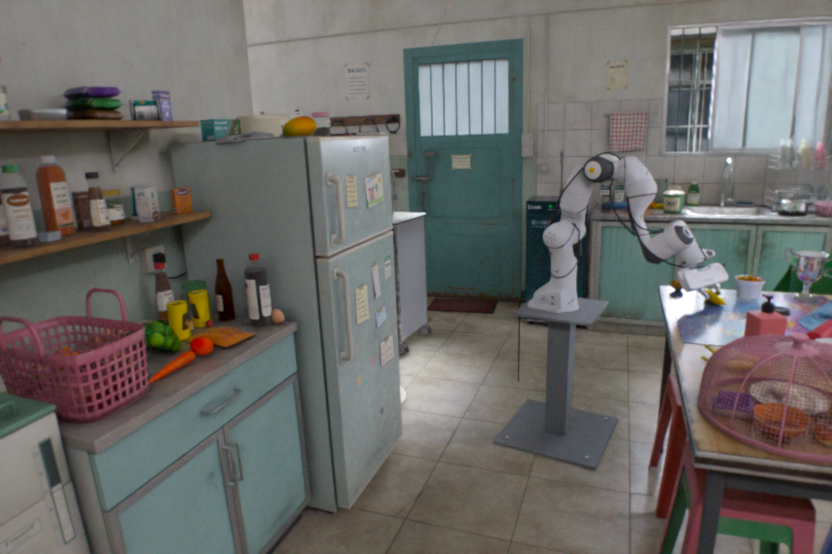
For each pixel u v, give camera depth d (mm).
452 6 4181
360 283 1990
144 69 1799
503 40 4115
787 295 2075
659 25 3740
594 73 3962
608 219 3617
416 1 4263
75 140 1580
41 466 1104
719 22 3628
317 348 1867
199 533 1464
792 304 1968
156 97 1726
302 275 1813
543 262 3883
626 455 2382
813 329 1589
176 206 1789
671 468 1936
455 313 4378
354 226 1919
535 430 2595
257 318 1783
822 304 1955
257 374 1672
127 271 1787
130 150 1769
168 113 1768
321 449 1975
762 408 1187
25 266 1461
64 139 1547
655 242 2052
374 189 2053
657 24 3743
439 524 2003
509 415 2768
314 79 4723
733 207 3770
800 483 1089
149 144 1841
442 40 4272
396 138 4605
